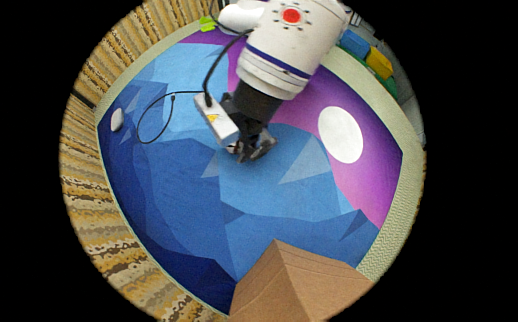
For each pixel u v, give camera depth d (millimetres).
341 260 257
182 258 296
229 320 116
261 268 226
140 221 327
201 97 200
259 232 310
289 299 83
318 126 367
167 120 404
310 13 69
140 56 590
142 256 274
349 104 383
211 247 305
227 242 308
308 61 122
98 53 292
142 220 328
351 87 405
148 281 200
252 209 326
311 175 336
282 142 362
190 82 439
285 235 303
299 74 139
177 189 348
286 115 381
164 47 565
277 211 321
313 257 234
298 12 73
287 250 234
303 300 68
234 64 448
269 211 322
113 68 477
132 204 342
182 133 387
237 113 209
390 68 561
